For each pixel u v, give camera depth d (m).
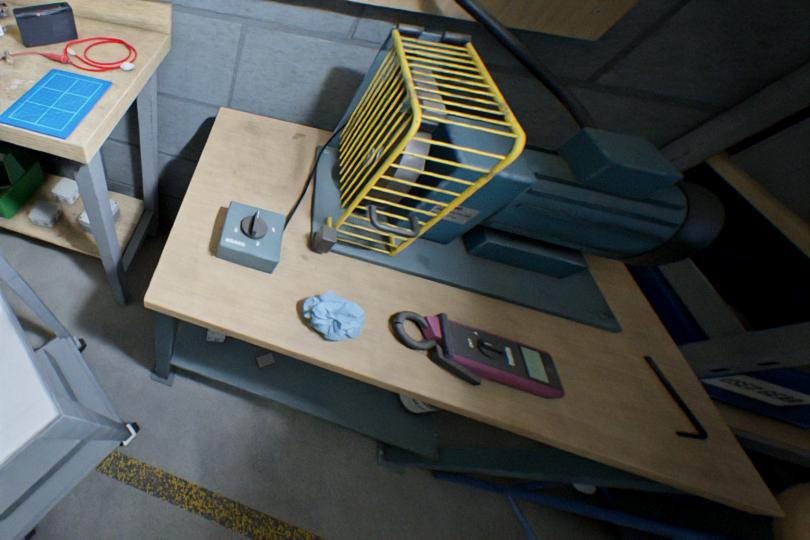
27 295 0.658
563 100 0.482
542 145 0.688
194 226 0.563
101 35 0.718
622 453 0.387
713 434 0.404
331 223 0.568
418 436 0.788
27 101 0.544
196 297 0.482
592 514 0.621
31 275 1.254
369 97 0.591
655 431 0.403
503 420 0.402
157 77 0.855
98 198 0.668
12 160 1.083
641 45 0.525
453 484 0.921
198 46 0.757
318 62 0.701
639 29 0.512
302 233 0.566
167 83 0.860
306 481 0.909
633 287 0.532
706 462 0.385
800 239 0.467
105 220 0.742
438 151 0.488
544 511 0.895
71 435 0.329
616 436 0.397
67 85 0.580
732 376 0.586
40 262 1.291
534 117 0.653
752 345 0.461
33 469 0.651
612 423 0.406
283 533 0.840
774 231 0.676
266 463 0.929
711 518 0.737
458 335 0.435
